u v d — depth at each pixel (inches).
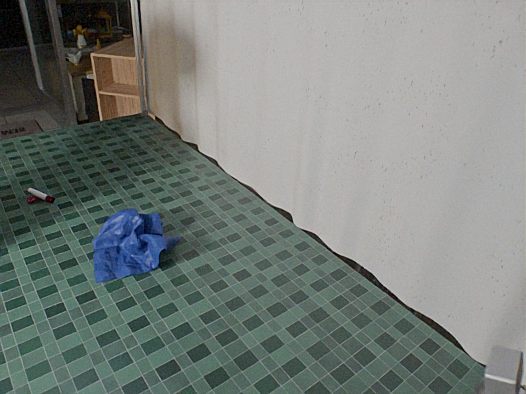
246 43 44.94
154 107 71.18
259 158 49.20
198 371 29.90
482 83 26.17
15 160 55.32
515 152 25.91
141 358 30.51
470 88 26.86
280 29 39.60
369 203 37.85
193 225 45.19
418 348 32.73
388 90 32.49
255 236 44.18
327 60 36.14
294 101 41.88
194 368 30.09
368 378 30.17
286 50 40.14
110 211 46.48
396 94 31.97
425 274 34.31
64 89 115.48
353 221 39.84
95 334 32.07
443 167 30.12
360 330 34.04
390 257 37.05
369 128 34.93
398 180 34.09
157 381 28.99
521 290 27.62
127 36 146.97
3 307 33.69
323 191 42.09
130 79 106.61
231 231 44.68
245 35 44.68
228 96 50.15
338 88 36.25
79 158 56.84
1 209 45.48
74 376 28.84
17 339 31.13
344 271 40.22
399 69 31.09
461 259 31.56
